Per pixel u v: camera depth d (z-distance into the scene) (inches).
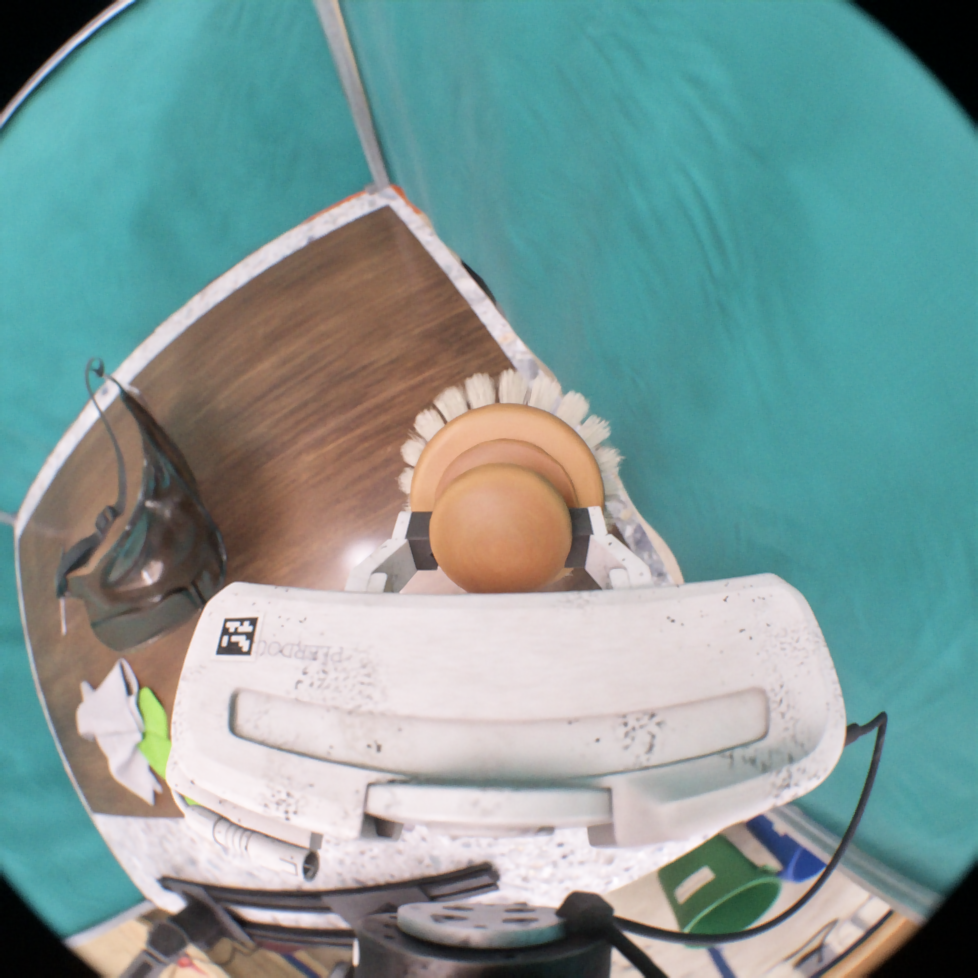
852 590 4.82
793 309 3.94
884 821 2.88
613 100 3.88
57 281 9.68
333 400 16.04
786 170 2.50
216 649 3.73
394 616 4.15
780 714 2.66
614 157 5.03
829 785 5.98
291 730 3.16
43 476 18.05
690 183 4.25
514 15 3.18
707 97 2.57
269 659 3.70
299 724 3.22
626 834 2.16
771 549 7.51
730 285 4.93
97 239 10.24
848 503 4.68
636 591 4.19
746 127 2.53
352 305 17.27
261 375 16.80
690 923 19.07
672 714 3.08
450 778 2.84
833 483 4.92
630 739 2.97
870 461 3.89
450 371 15.90
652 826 2.02
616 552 5.06
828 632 5.68
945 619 2.39
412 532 5.69
